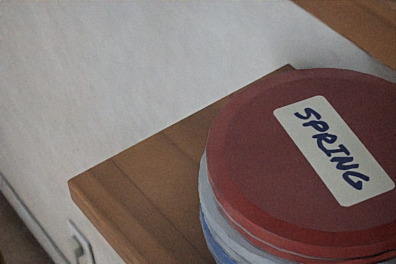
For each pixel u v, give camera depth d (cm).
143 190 55.4
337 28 22.1
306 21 62.6
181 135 59.2
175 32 83.1
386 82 49.2
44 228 194.2
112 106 110.2
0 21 139.9
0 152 197.0
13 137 175.2
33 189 183.1
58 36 116.0
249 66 73.5
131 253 51.5
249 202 42.7
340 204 42.3
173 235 52.4
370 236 40.6
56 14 112.3
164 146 58.4
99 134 121.0
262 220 41.8
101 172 56.9
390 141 45.5
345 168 44.1
